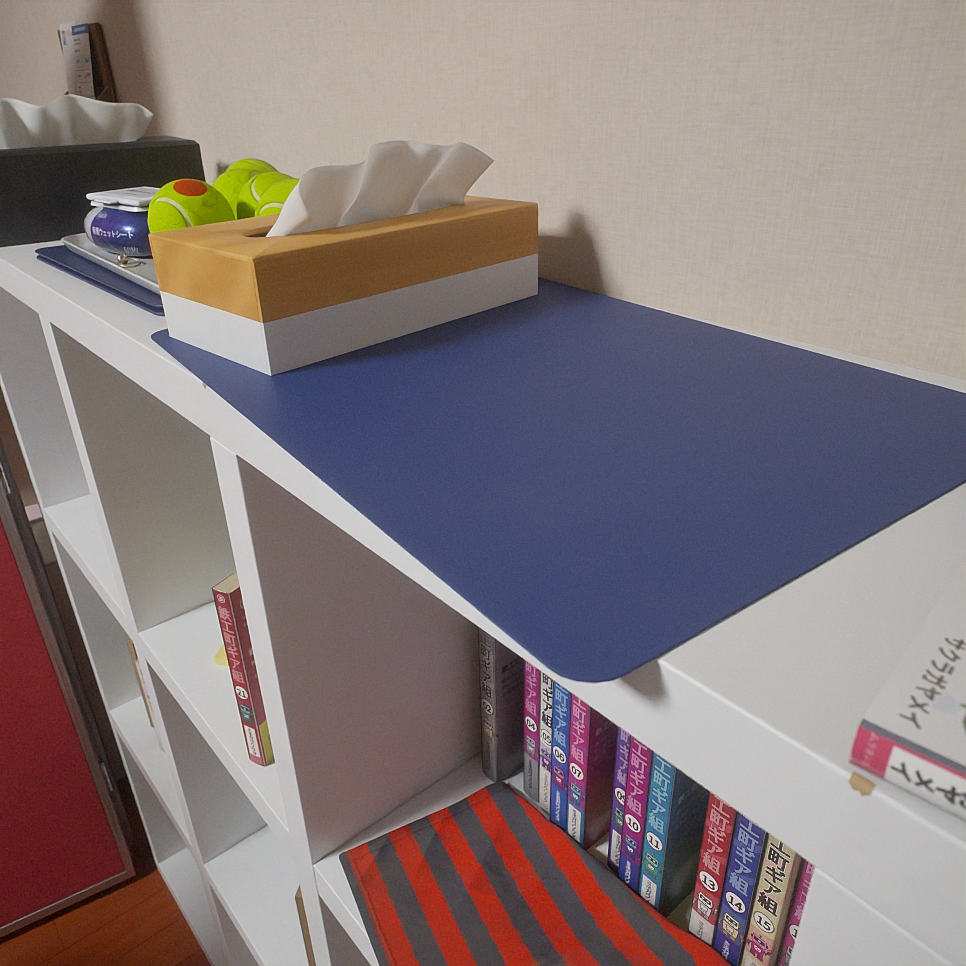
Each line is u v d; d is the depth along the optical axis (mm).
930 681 191
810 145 447
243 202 655
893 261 433
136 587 828
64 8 1281
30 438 1060
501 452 342
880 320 448
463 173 552
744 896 463
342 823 598
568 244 610
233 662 629
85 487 1130
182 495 827
